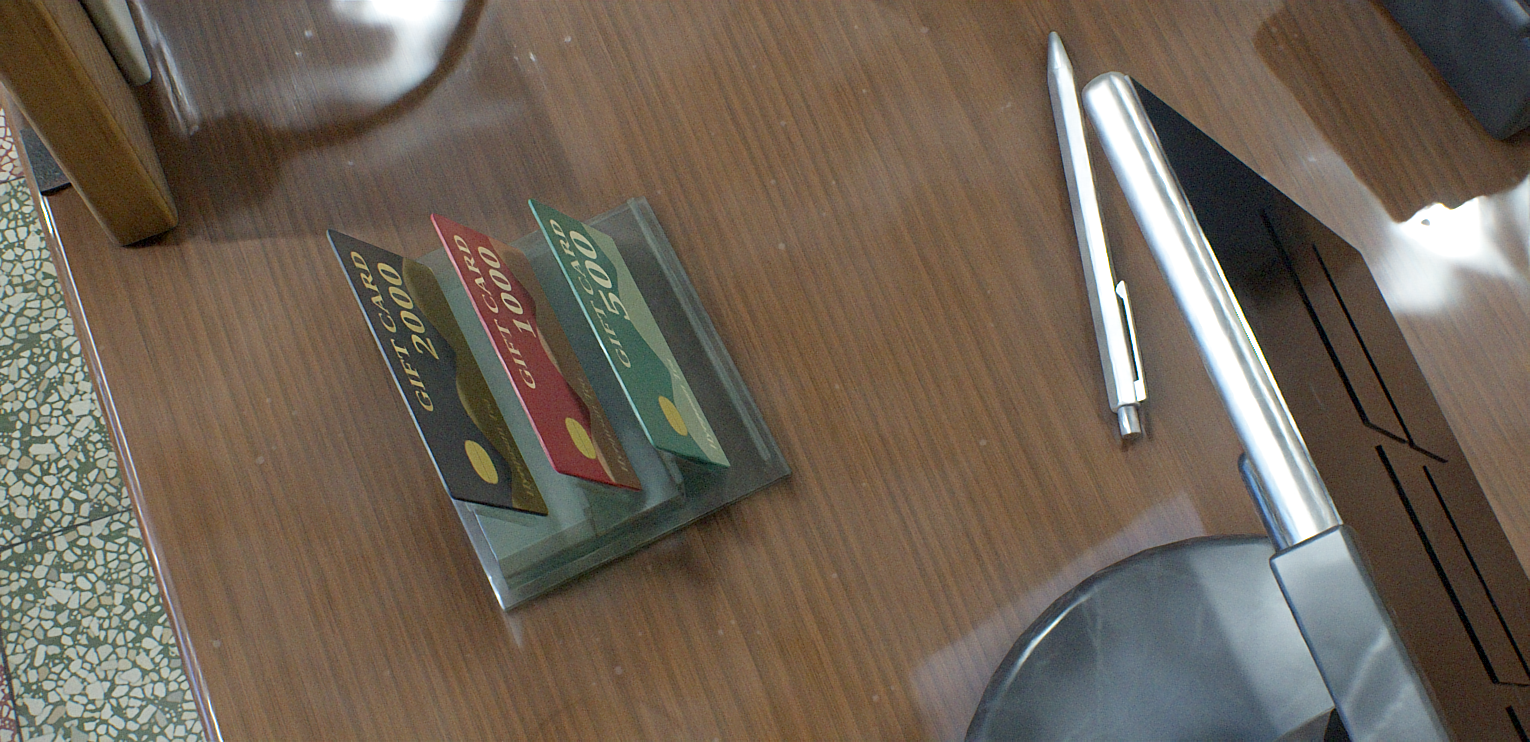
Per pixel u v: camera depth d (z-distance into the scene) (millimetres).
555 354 601
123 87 635
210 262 649
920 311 643
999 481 622
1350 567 352
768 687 600
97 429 1586
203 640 605
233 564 613
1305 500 362
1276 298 410
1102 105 391
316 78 673
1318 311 439
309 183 659
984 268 648
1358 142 664
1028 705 585
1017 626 606
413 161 662
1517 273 647
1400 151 662
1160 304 643
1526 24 609
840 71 673
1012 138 664
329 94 671
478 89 671
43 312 1621
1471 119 666
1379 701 346
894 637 605
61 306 1623
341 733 595
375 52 676
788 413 630
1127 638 591
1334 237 515
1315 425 382
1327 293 461
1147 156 386
